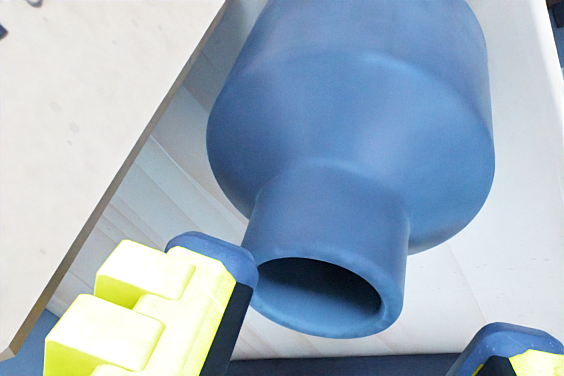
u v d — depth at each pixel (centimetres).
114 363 5.1
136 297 6.1
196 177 21.3
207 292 6.3
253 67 10.9
